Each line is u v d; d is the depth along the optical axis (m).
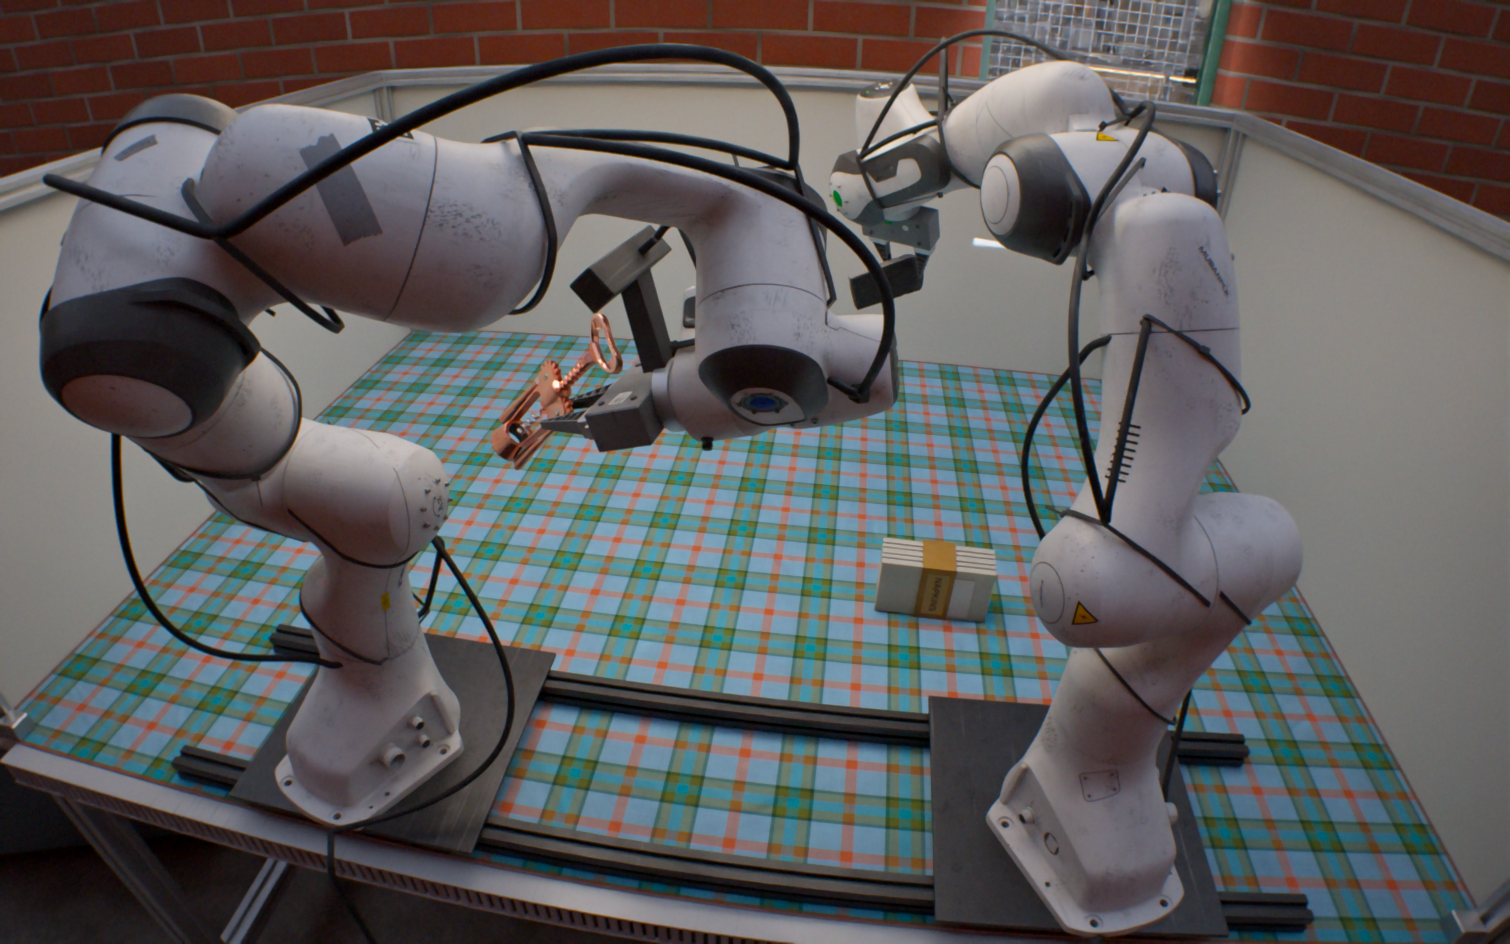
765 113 1.580
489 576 1.185
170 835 1.702
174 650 1.025
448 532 1.272
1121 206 0.598
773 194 0.408
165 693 0.959
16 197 0.838
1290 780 0.868
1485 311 0.800
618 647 1.072
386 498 0.660
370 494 0.660
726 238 0.570
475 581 1.175
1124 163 0.579
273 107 0.377
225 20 1.743
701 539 1.270
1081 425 0.548
